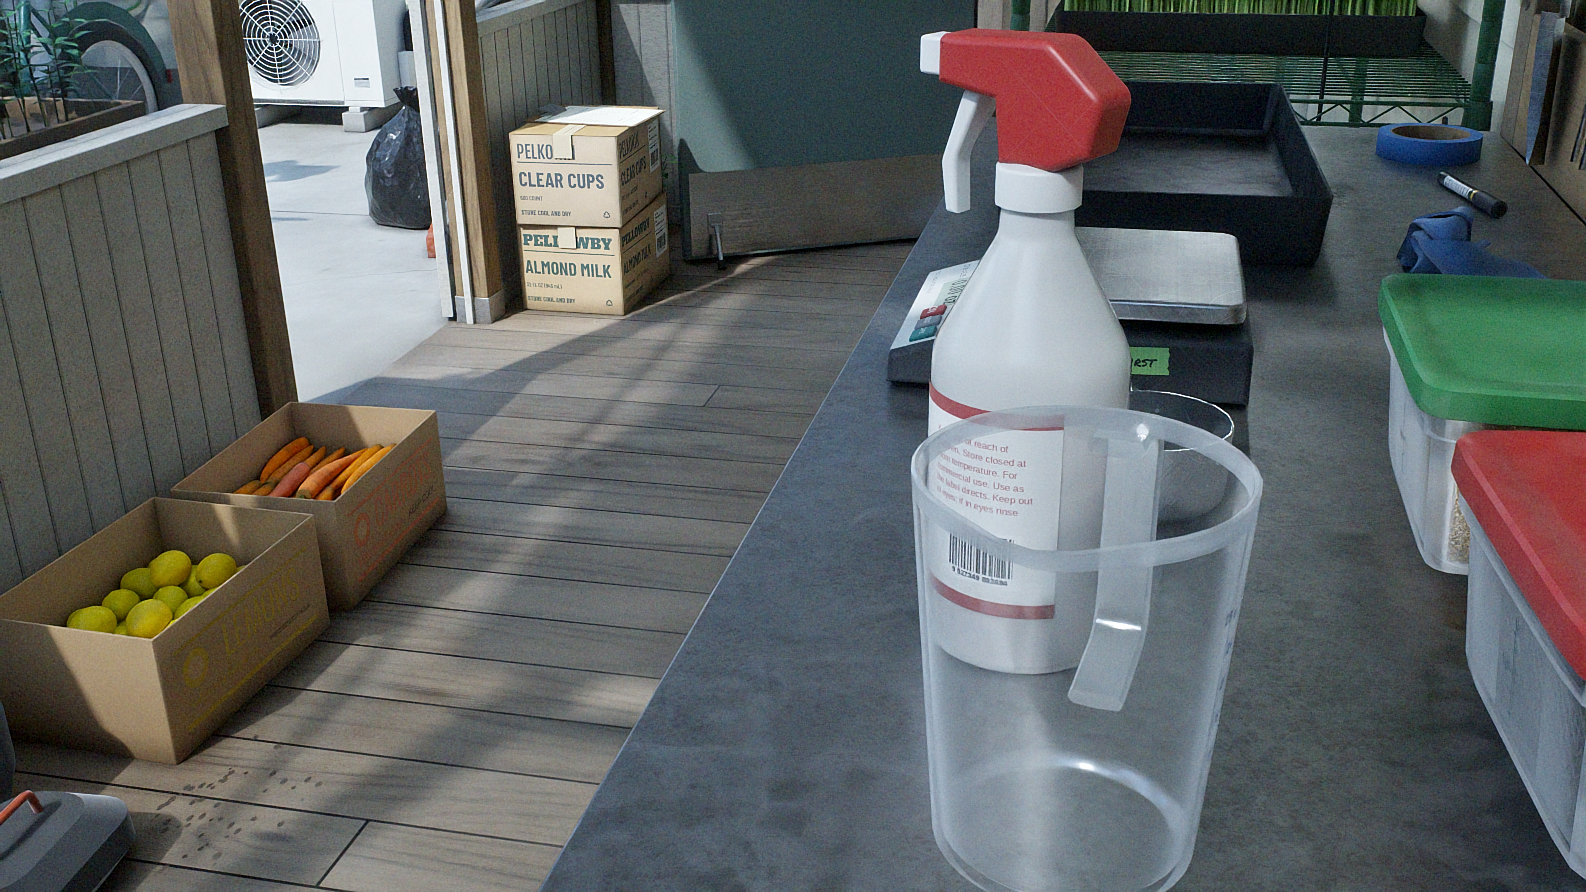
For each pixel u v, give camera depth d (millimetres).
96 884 1886
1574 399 687
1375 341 1075
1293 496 841
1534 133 1491
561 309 4080
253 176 2892
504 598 2616
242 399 2968
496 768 2155
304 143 6177
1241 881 544
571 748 2198
